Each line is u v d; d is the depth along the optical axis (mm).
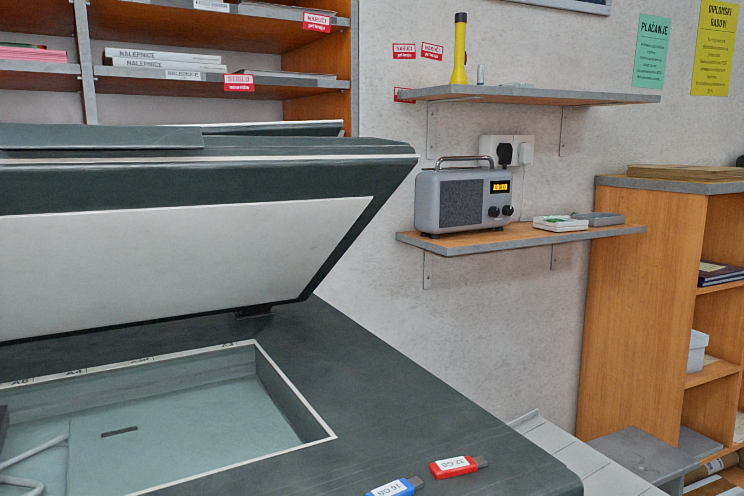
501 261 1524
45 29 1257
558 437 1056
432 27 1287
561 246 1628
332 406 654
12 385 709
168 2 1017
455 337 1493
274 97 1498
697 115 1823
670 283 1462
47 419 741
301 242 727
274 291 882
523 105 1462
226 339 869
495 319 1553
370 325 1353
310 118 1449
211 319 964
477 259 1481
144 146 460
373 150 595
